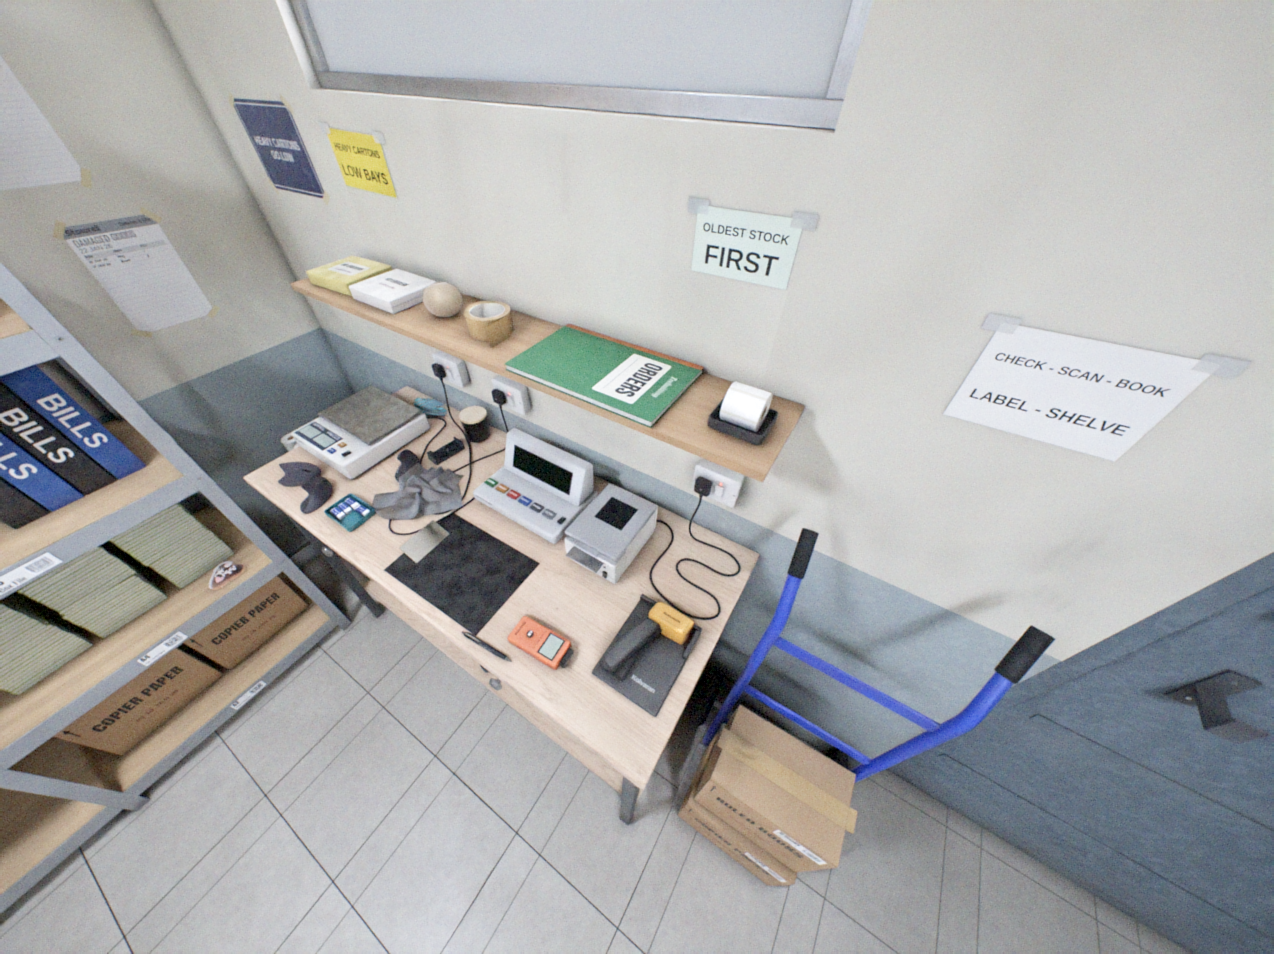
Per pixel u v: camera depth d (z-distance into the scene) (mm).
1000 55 442
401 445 1374
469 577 1053
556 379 822
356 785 1495
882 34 477
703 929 1257
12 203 1064
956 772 1314
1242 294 449
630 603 1010
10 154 1035
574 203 805
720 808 1150
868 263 611
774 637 906
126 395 1028
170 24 1133
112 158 1164
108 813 1367
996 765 1194
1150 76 403
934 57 467
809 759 1064
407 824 1421
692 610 998
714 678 1573
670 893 1310
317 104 1015
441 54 821
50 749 1462
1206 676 751
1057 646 809
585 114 699
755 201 641
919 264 580
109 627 1299
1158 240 458
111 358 1307
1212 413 514
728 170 636
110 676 1226
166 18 1127
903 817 1443
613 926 1260
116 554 1304
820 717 1448
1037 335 556
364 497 1239
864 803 1469
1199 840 970
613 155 714
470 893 1307
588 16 656
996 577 793
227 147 1337
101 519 1078
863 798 1479
